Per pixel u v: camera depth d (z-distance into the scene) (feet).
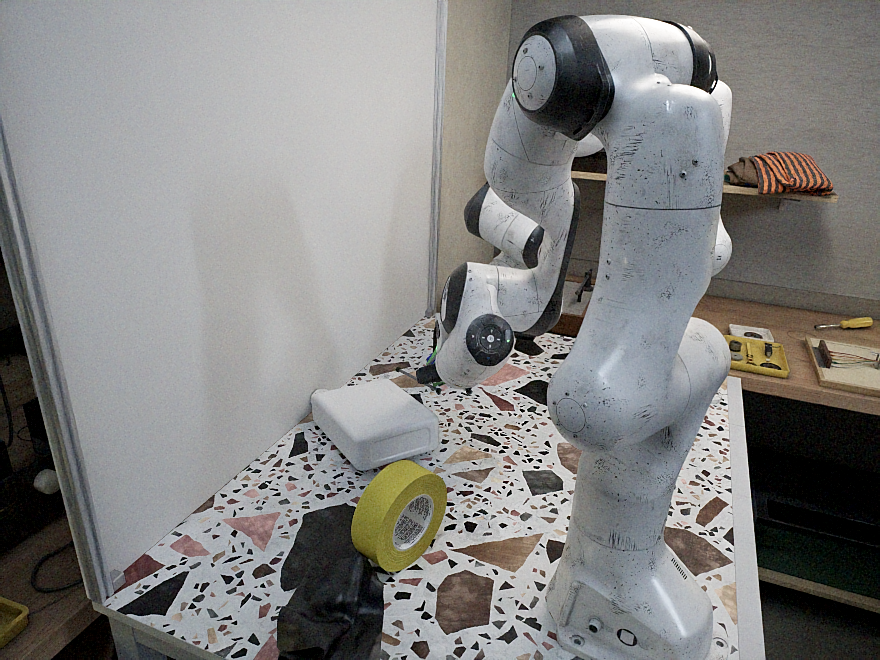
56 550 3.096
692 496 3.412
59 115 2.127
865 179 6.182
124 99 2.353
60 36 2.081
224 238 3.007
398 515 2.687
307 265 3.727
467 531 3.098
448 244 6.287
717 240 3.774
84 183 2.261
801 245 6.598
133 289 2.553
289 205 3.450
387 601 2.681
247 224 3.147
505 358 2.869
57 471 2.383
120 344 2.542
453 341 2.969
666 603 2.354
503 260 4.188
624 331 2.001
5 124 1.904
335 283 4.076
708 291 7.060
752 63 6.192
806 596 6.474
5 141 1.916
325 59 3.518
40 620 2.759
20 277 2.055
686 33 2.100
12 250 2.035
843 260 6.502
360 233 4.270
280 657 2.388
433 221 5.405
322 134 3.625
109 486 2.622
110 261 2.425
